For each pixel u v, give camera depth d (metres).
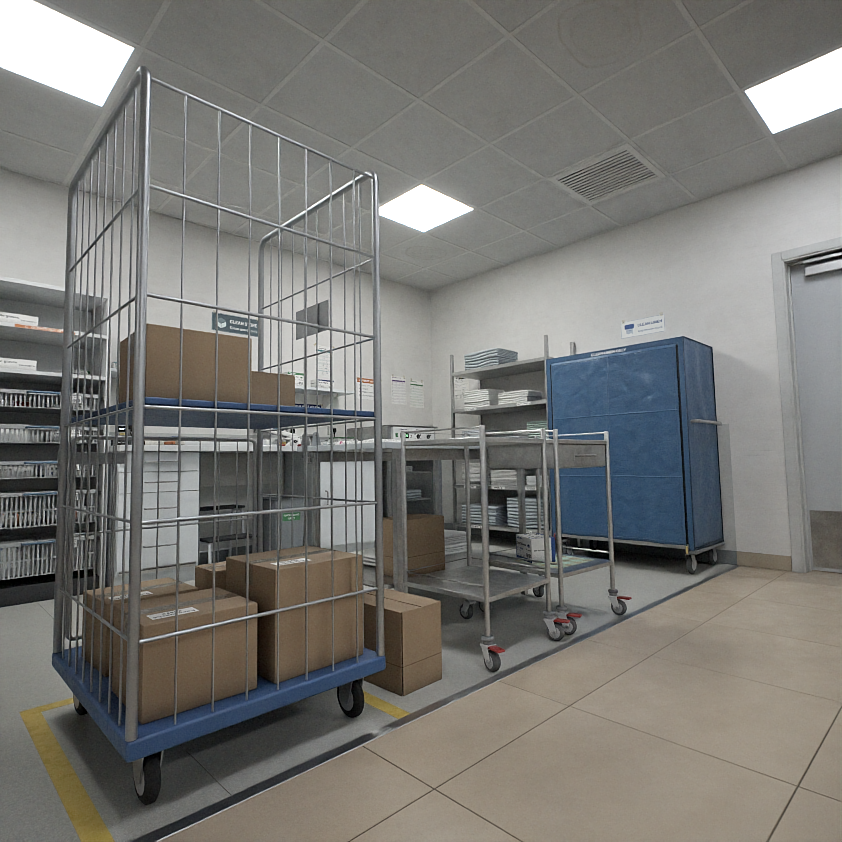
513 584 2.211
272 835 1.120
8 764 1.404
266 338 4.683
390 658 1.816
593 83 2.779
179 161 3.429
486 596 2.004
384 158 3.437
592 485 3.953
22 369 3.149
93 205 3.815
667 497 3.540
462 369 5.741
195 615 1.316
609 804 1.202
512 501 4.702
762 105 2.972
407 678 1.790
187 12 2.298
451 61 2.609
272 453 4.606
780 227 3.680
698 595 2.990
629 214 4.289
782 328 3.642
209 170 3.541
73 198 1.821
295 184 3.732
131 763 1.400
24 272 3.509
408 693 1.789
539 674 1.934
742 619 2.538
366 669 1.583
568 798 1.226
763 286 3.740
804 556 3.508
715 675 1.897
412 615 1.825
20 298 3.400
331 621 1.570
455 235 4.635
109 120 1.469
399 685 1.781
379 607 1.637
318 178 3.665
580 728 1.542
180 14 2.308
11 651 2.268
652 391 3.638
